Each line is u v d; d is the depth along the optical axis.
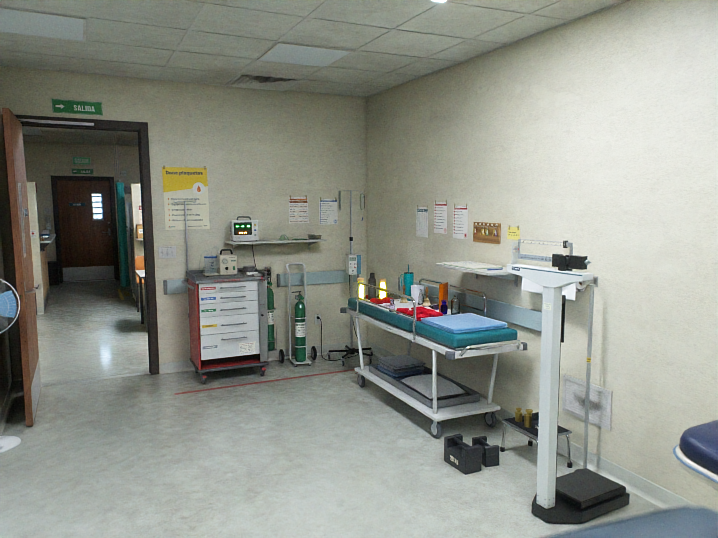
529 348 4.324
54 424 4.618
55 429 4.518
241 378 5.748
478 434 4.378
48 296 10.498
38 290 9.002
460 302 5.043
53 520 3.253
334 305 6.642
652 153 3.323
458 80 4.946
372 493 3.507
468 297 4.933
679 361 3.243
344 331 6.731
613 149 3.558
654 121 3.303
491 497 3.464
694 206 3.116
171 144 5.731
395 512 3.298
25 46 4.462
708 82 3.021
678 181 3.190
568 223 3.912
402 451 4.083
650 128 3.327
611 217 3.596
